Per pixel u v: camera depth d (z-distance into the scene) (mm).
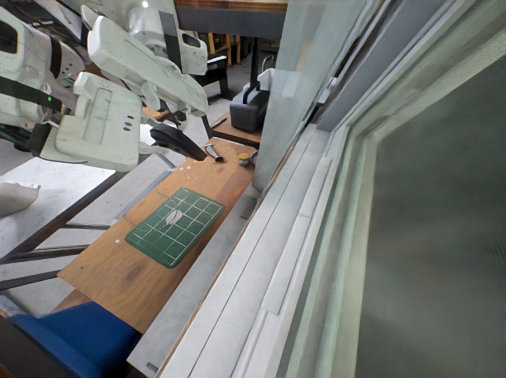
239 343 173
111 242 441
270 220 261
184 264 408
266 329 151
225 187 558
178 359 166
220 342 174
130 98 231
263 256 227
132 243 436
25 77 139
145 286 378
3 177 557
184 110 292
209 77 2096
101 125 182
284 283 159
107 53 169
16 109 137
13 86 126
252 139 667
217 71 2120
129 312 349
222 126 724
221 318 186
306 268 160
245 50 3781
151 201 522
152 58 220
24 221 457
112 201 1363
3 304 858
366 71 269
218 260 312
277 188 301
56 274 394
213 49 2699
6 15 116
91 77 195
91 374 267
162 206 507
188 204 512
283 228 253
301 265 162
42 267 1052
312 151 365
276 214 268
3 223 453
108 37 170
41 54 155
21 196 474
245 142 698
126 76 208
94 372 272
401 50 231
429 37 174
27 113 148
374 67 260
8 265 1059
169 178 582
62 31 4036
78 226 881
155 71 222
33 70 150
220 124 734
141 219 483
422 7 191
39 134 145
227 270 216
